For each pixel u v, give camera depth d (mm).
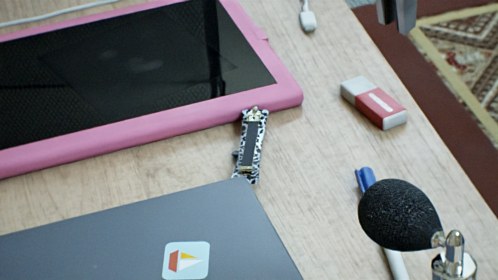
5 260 879
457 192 950
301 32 1140
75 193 975
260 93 1037
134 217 908
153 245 882
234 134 1024
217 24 1125
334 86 1070
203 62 1078
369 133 1015
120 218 908
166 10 1149
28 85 1065
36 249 886
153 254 875
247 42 1099
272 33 1142
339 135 1015
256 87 1043
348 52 1110
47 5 1204
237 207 910
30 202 969
